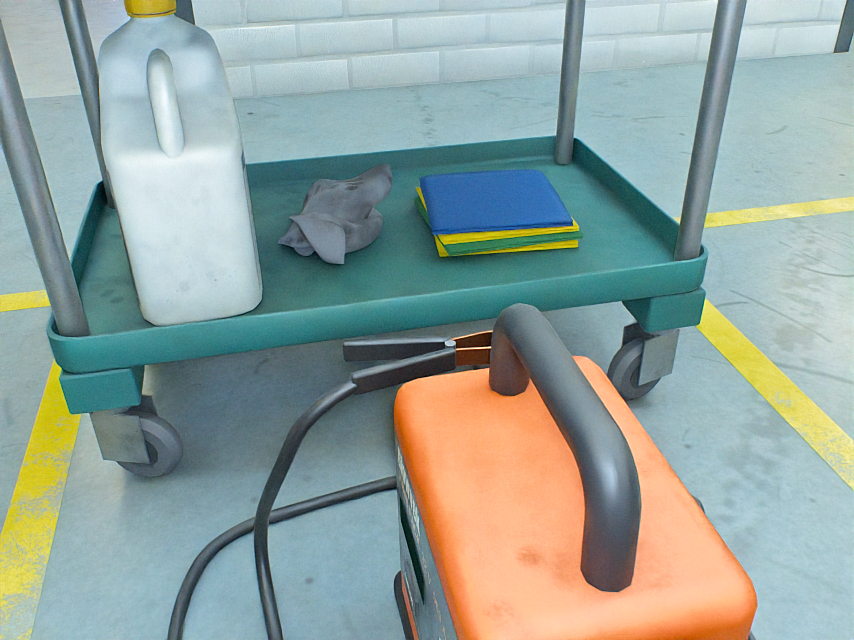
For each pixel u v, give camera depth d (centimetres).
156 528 76.7
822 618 67.1
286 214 99.8
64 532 76.4
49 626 67.5
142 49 73.2
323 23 192.0
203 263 75.0
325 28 192.6
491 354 54.1
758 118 178.6
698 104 187.9
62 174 155.4
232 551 74.1
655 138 168.4
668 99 191.6
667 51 215.5
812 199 140.5
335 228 85.5
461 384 55.9
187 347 73.2
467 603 41.2
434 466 49.2
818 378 95.7
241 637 66.3
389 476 82.4
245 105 192.1
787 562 72.2
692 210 79.7
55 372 98.9
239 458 85.0
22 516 78.2
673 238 89.6
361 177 95.0
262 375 97.8
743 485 80.6
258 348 75.0
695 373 96.9
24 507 79.3
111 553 74.1
